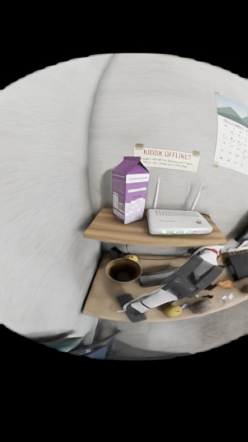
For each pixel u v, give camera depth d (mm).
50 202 208
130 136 276
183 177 342
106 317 214
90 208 435
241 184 316
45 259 179
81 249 368
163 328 306
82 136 250
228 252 596
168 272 499
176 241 264
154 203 368
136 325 374
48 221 205
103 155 321
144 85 124
